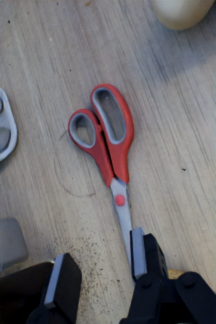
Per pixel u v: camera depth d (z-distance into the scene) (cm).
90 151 30.6
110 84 29.6
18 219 38.9
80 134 32.8
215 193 24.6
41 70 36.2
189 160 25.8
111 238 30.6
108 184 29.4
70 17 33.4
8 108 37.6
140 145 28.6
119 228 30.0
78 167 33.0
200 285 12.0
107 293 30.9
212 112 24.7
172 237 26.8
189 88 25.8
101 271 31.4
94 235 31.8
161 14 22.7
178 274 25.1
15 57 38.9
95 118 30.5
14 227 37.8
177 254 26.6
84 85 32.4
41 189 36.4
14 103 39.1
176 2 21.6
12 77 39.3
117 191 29.1
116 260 30.3
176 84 26.4
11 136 37.4
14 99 39.1
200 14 22.6
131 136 28.1
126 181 28.5
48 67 35.5
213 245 24.8
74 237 33.4
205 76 25.0
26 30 37.6
